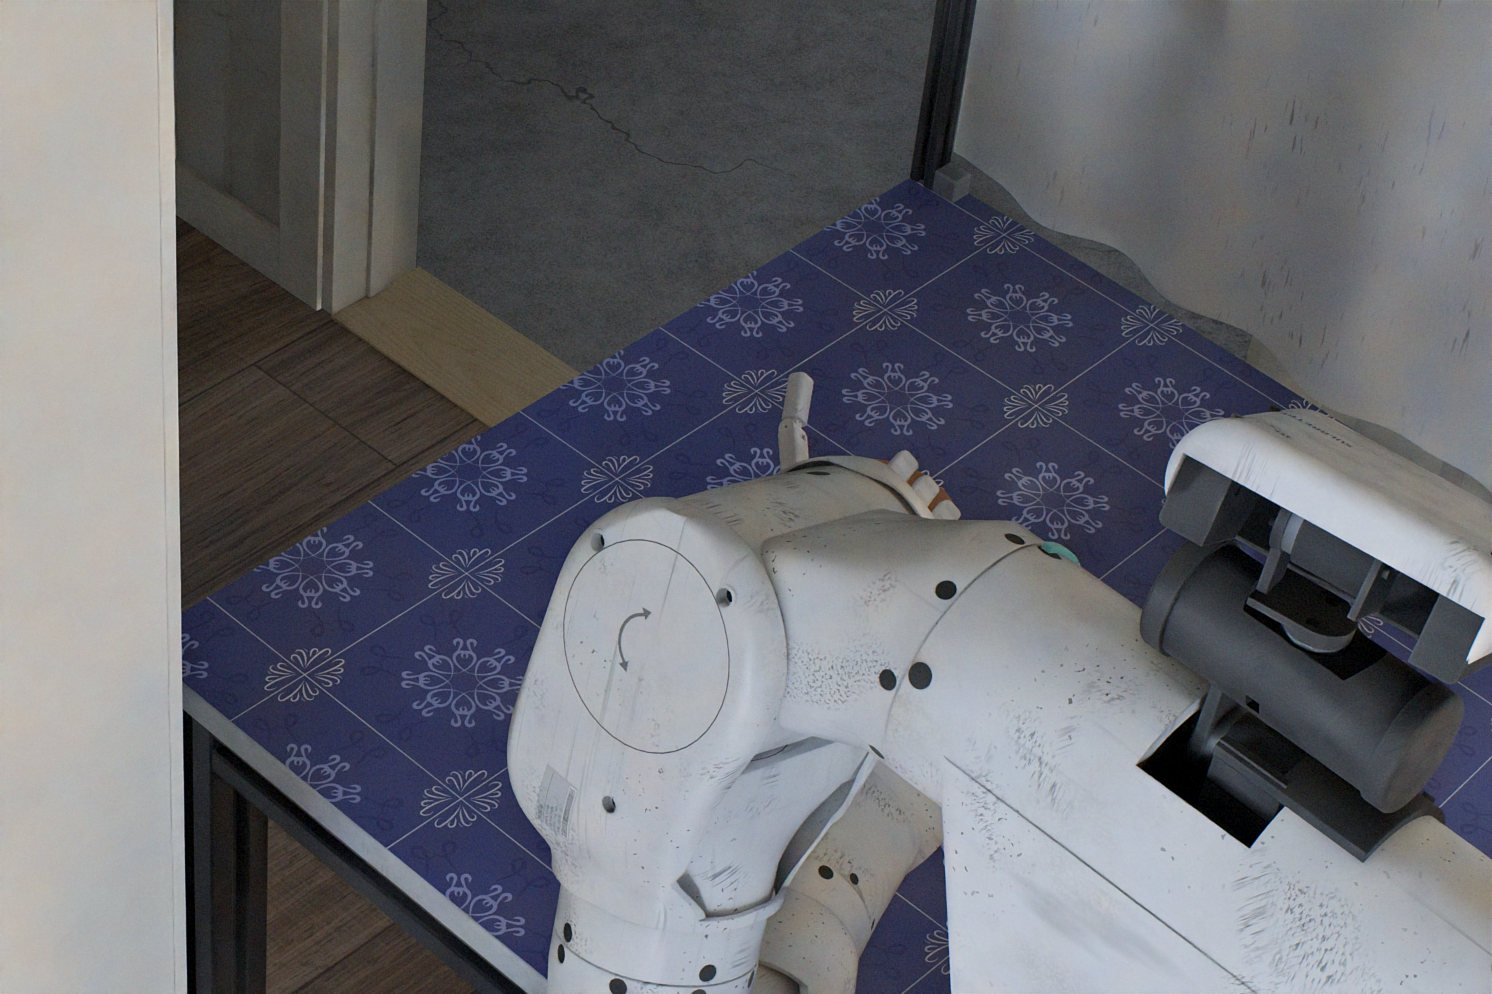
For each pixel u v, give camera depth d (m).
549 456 1.995
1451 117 1.867
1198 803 1.096
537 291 3.360
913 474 1.980
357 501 3.116
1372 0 1.868
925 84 2.161
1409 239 1.933
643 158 3.538
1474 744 1.811
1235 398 2.043
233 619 1.887
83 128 1.052
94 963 1.322
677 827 1.219
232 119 3.314
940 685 1.138
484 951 1.724
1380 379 2.005
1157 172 2.090
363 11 3.103
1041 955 1.134
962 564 1.150
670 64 3.676
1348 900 1.038
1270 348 2.080
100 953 1.321
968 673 1.131
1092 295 2.121
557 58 3.682
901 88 3.648
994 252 2.155
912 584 1.152
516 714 1.267
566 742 1.248
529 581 1.912
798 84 3.650
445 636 1.877
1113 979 1.110
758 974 1.466
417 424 3.201
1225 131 2.015
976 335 2.088
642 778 1.222
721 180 3.509
